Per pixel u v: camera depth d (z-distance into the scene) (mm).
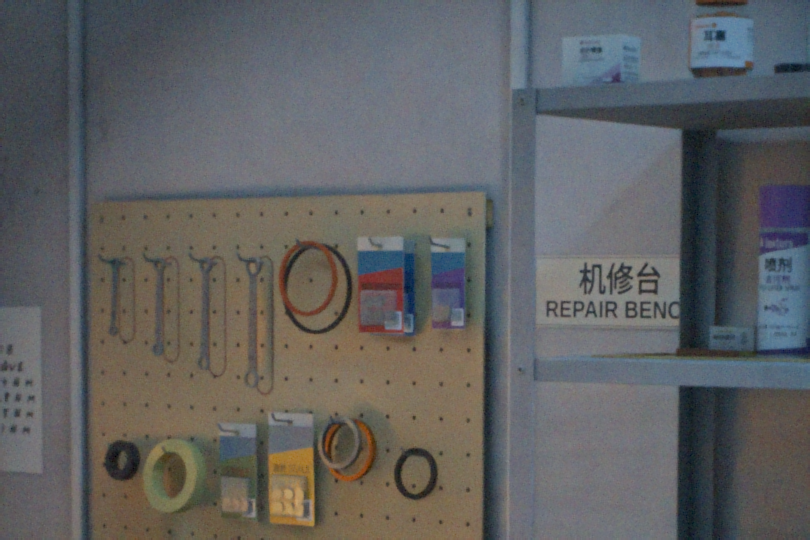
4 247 4029
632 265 3259
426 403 3467
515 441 2874
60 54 3917
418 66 3464
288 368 3625
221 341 3706
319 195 3595
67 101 3913
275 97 3636
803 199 2800
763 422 3152
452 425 3440
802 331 2815
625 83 2750
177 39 3753
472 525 3430
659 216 3229
